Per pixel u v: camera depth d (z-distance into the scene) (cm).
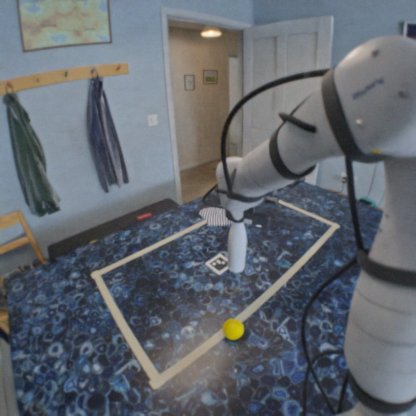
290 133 21.6
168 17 138.0
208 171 388.2
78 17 99.2
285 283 79.9
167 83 156.1
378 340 14.0
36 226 131.9
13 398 70.9
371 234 101.1
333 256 90.3
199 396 47.2
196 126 379.5
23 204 121.6
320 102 16.8
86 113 129.2
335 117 15.3
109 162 140.5
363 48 12.1
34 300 71.8
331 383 46.4
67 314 68.1
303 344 29.7
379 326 14.0
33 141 103.3
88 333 62.4
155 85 152.2
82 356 55.2
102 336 61.9
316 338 59.1
